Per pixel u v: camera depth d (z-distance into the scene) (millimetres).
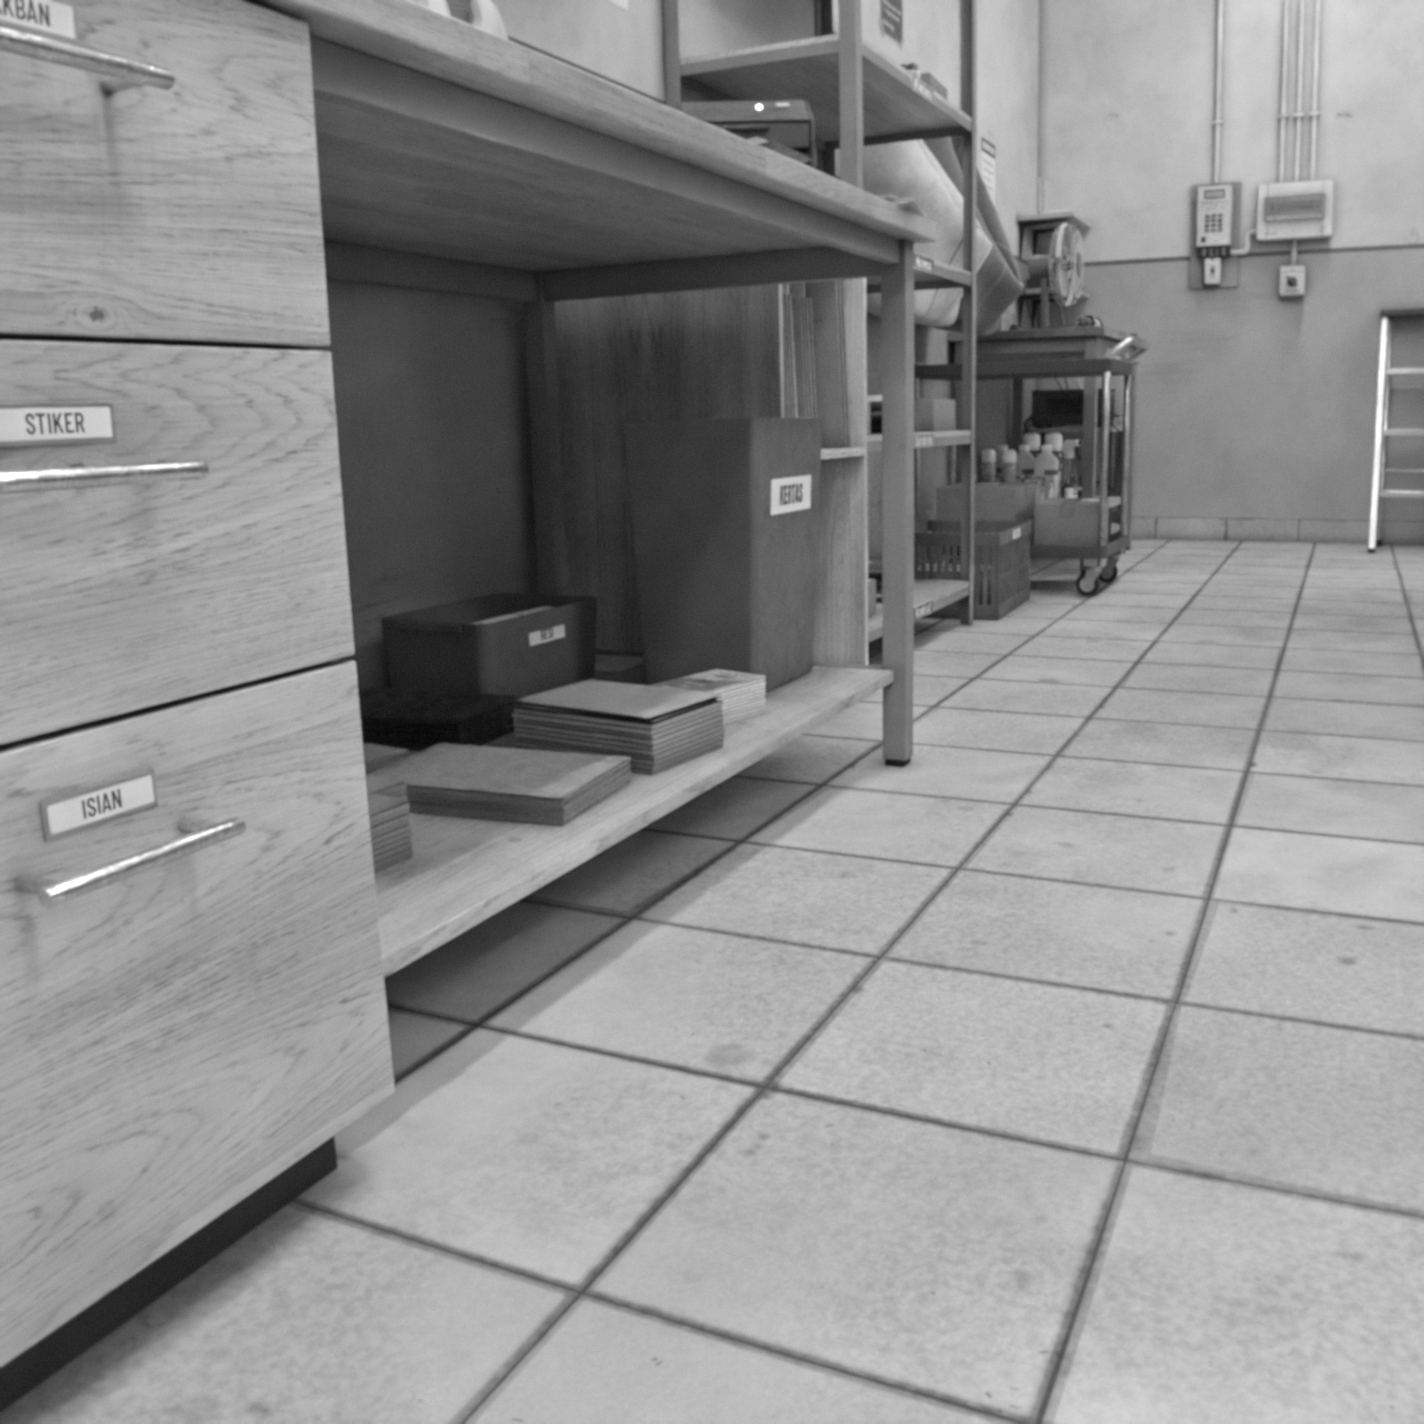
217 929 798
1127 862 1638
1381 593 3954
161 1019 762
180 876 769
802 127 1786
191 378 750
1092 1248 875
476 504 2208
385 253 1879
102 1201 730
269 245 795
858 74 2507
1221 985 1276
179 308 738
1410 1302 803
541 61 1018
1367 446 5353
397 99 930
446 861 1222
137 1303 827
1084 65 5527
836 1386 755
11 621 657
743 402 2209
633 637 2397
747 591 1862
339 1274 869
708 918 1495
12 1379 744
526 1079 1134
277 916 844
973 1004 1255
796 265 2029
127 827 732
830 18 3370
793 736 1724
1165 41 5368
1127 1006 1239
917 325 4291
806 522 1999
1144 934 1410
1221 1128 1018
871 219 1742
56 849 690
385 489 1997
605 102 1108
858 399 2547
